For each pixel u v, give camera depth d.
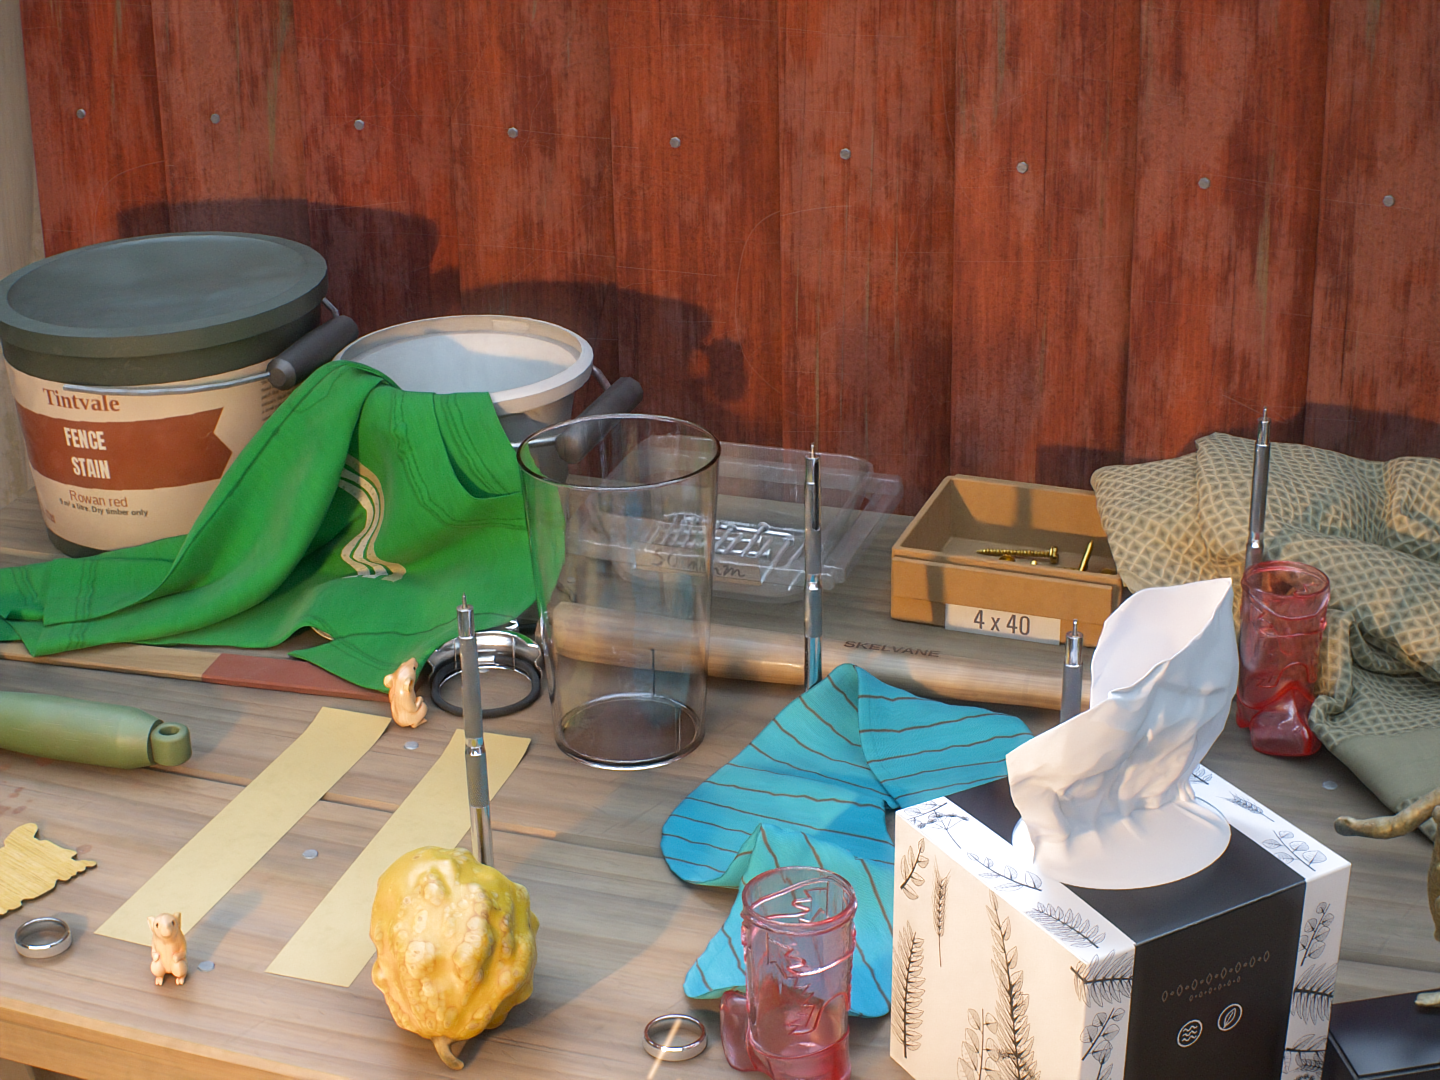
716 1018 0.883
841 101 1.327
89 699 1.125
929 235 1.351
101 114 1.489
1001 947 0.771
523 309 1.446
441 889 0.853
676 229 1.391
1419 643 1.067
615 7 1.342
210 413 1.223
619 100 1.364
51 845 0.995
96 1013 0.887
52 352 1.198
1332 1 1.208
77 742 1.049
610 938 0.934
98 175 1.507
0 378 1.600
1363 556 1.094
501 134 1.402
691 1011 0.887
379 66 1.413
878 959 0.912
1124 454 1.352
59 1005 0.891
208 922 0.946
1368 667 1.082
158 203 1.509
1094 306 1.335
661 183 1.381
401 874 0.863
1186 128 1.267
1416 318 1.272
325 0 1.401
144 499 1.237
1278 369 1.314
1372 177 1.244
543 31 1.371
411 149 1.432
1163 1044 0.760
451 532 1.194
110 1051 0.884
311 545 1.242
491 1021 0.866
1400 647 1.073
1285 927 0.769
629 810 1.024
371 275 1.470
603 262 1.425
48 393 1.219
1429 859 0.969
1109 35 1.269
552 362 1.288
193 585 1.215
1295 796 1.021
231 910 0.954
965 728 1.070
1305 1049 0.800
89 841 1.004
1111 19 1.265
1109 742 0.752
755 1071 0.852
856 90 1.322
